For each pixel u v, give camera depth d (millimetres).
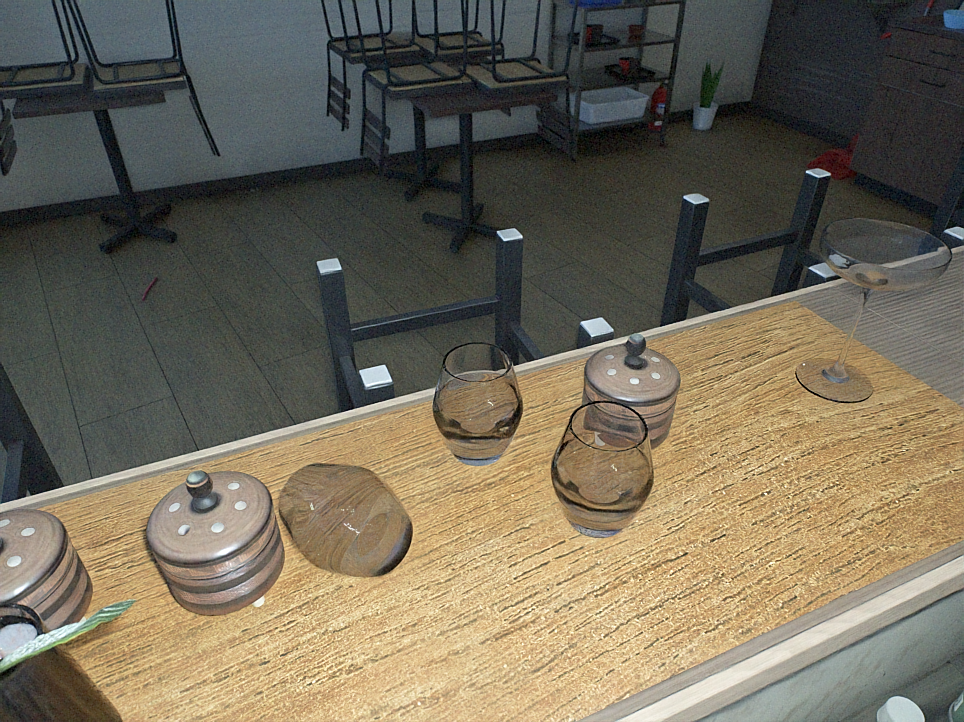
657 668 489
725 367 778
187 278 3246
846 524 594
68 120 3575
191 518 489
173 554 472
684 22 4715
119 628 516
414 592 540
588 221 3739
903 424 698
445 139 4472
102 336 2851
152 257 3421
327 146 4188
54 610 478
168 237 3524
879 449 669
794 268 1361
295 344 2798
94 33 3421
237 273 3284
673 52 4361
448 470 648
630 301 3059
